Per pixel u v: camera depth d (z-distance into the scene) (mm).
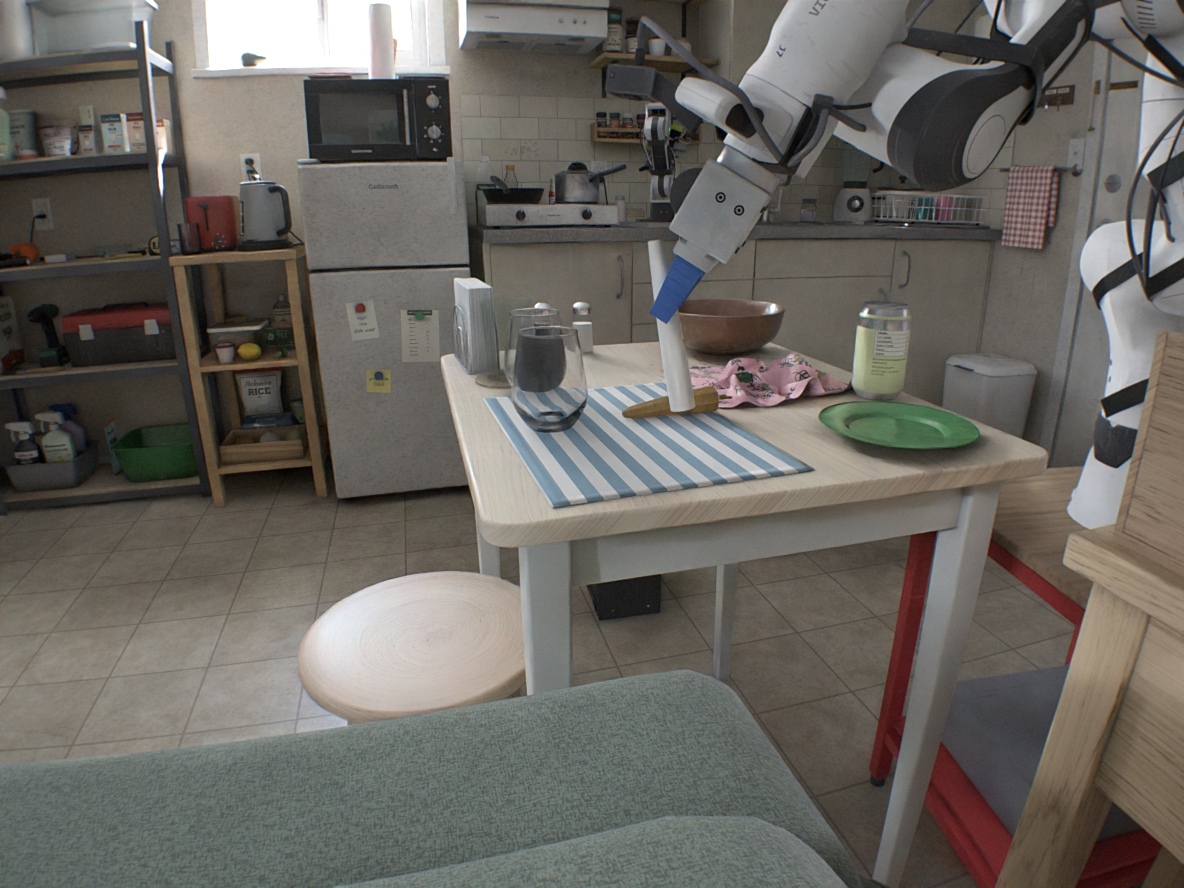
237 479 2597
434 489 2505
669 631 1664
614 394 915
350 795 241
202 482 2416
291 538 2131
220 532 2165
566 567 613
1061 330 2473
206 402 2241
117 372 2229
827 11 497
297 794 241
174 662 1520
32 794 228
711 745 269
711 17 2619
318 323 2137
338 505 2371
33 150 1985
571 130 2724
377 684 786
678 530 649
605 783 249
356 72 2431
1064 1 532
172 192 2403
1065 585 728
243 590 1832
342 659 829
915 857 1044
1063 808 406
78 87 2204
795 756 1272
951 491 730
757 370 967
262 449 2368
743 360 973
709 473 644
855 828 1107
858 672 1506
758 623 1693
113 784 238
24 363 2333
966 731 1021
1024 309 2647
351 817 232
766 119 524
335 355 2180
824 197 3108
